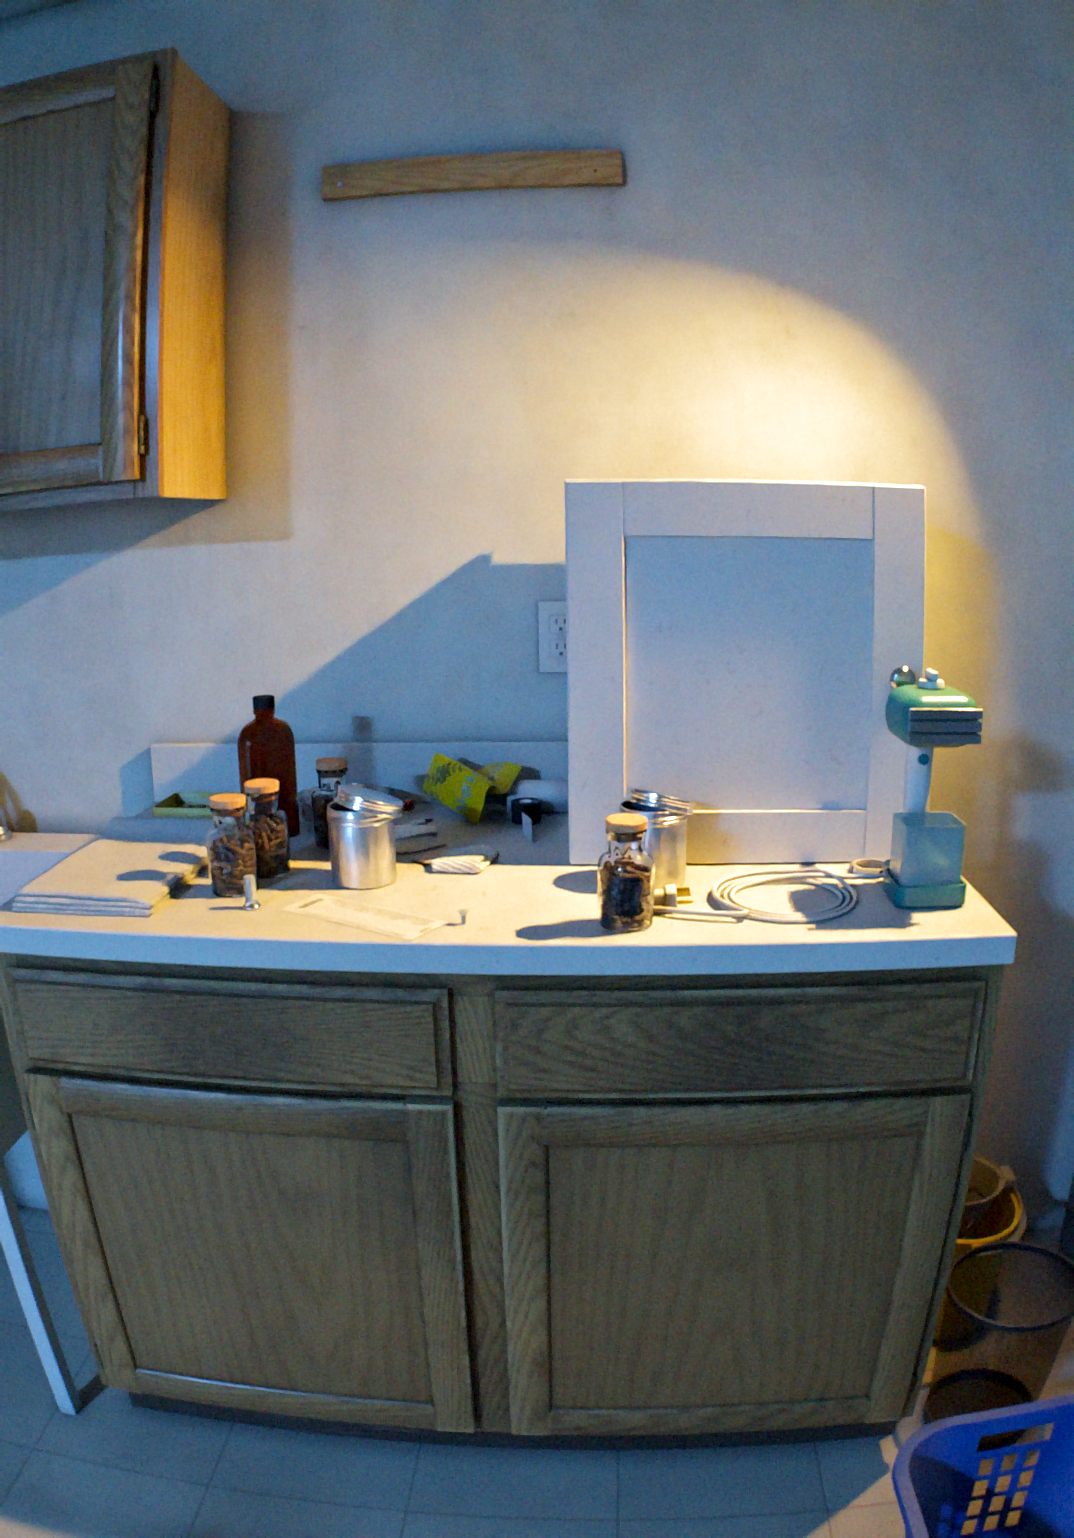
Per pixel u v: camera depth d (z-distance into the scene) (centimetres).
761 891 134.4
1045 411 163.1
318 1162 128.8
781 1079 122.0
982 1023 121.5
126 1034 126.0
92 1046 126.7
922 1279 127.3
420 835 159.9
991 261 158.3
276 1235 131.8
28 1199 207.2
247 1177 130.1
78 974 125.8
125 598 178.8
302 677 179.9
